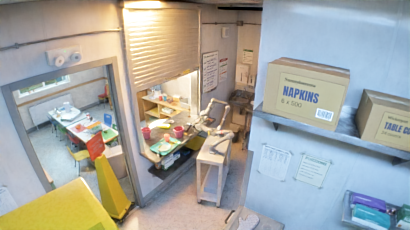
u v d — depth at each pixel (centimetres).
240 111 426.4
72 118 398.9
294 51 111.6
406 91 83.3
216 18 313.6
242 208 164.9
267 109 104.1
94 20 157.2
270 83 98.1
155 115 452.7
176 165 278.8
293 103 94.1
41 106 450.2
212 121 321.0
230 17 349.9
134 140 234.9
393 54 81.8
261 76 129.1
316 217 141.8
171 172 265.7
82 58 158.3
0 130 114.4
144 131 277.8
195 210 274.0
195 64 294.0
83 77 544.7
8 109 116.3
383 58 85.4
